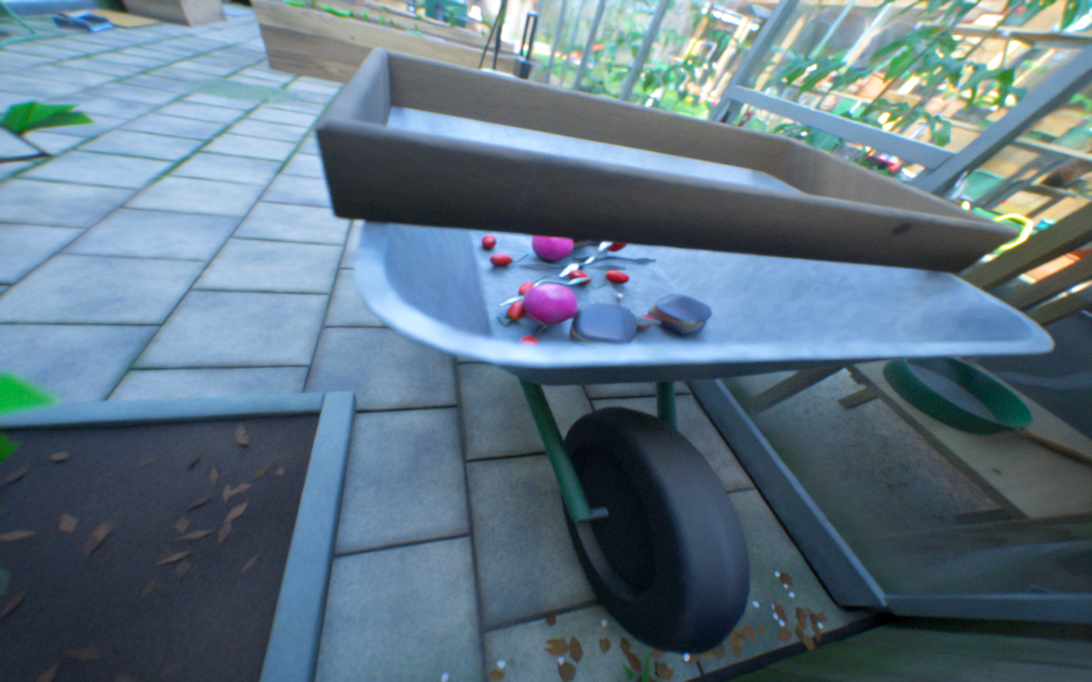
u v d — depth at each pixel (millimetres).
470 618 525
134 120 1555
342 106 220
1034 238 499
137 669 412
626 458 450
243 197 1259
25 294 782
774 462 758
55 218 981
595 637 539
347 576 532
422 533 594
